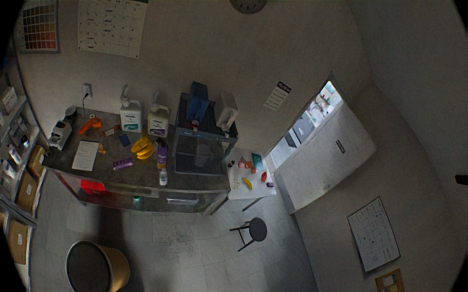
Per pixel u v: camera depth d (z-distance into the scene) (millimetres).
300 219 2489
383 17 413
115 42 555
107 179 629
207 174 1106
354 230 1492
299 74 1200
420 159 746
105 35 484
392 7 272
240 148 1801
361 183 1575
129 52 653
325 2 685
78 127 607
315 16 781
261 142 1868
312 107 4975
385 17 393
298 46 978
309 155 2292
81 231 682
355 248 1391
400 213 905
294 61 1083
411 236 641
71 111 591
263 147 1973
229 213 1954
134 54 680
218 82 1077
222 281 1290
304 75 1219
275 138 1891
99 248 489
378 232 1133
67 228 558
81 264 322
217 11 680
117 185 683
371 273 994
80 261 328
